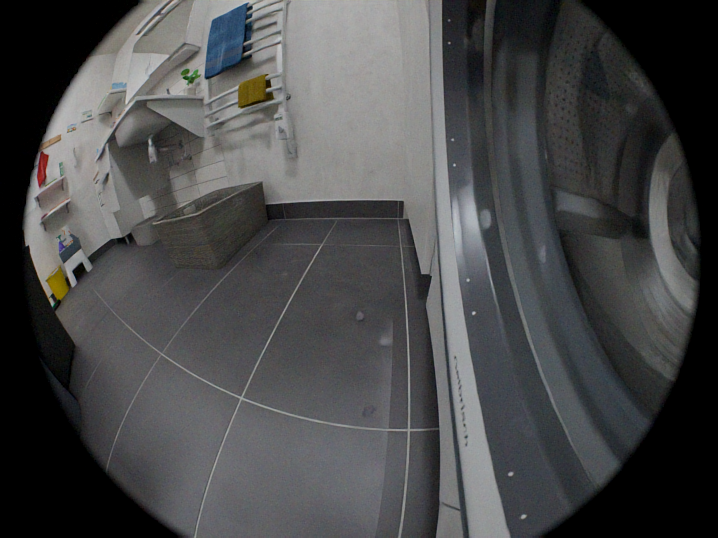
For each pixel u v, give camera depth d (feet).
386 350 1.222
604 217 0.470
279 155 2.854
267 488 0.418
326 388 0.996
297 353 1.209
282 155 2.852
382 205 3.121
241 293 1.740
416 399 0.908
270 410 0.840
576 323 0.274
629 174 0.376
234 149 2.816
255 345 1.241
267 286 1.836
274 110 2.439
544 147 0.413
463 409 0.269
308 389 0.985
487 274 0.402
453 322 0.424
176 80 1.847
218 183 3.185
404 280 1.858
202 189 3.279
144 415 0.485
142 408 0.522
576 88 0.318
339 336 1.338
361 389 0.990
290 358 1.171
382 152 2.697
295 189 3.156
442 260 0.536
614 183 0.509
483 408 0.231
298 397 0.934
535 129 0.396
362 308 1.571
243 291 1.767
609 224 0.480
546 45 0.171
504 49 0.270
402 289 1.745
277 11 1.219
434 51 0.381
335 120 2.499
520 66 0.296
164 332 1.196
